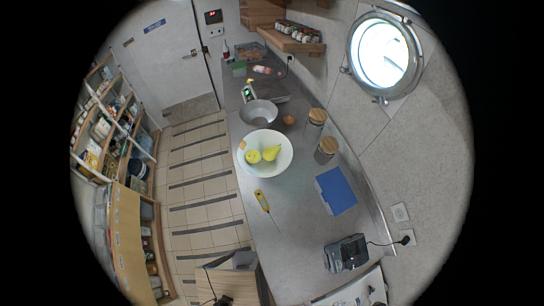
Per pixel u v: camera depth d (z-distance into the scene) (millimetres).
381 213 508
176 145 1851
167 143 1871
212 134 1944
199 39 1137
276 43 597
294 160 750
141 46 803
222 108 2222
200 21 976
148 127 1869
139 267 605
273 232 570
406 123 331
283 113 925
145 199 1170
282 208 625
